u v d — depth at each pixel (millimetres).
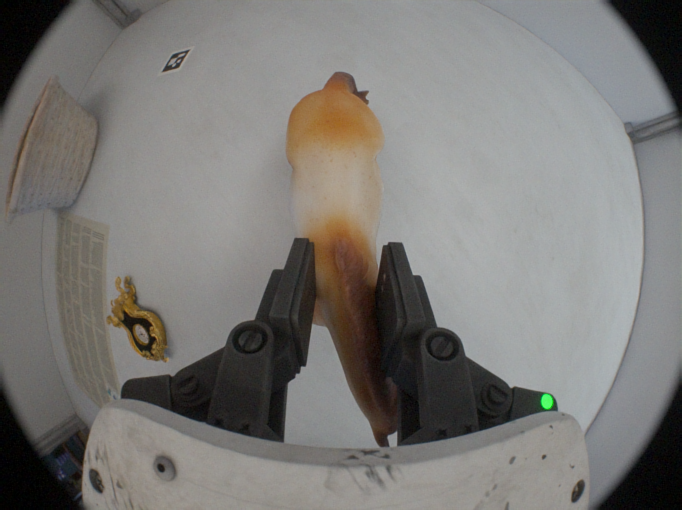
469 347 226
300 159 101
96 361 227
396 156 224
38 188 109
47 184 128
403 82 222
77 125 155
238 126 223
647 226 214
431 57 222
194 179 224
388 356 69
